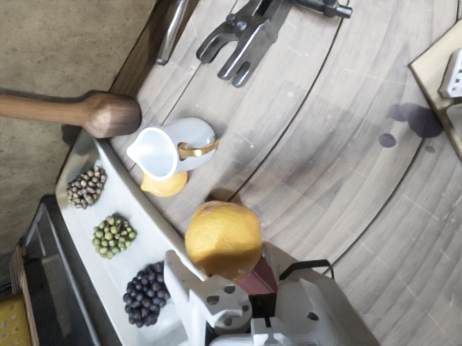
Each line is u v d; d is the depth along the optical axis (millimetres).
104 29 342
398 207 76
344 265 68
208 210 94
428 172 76
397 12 168
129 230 189
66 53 296
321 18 226
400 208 74
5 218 210
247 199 166
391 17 171
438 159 76
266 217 142
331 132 161
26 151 258
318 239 99
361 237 78
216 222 80
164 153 208
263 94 226
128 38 390
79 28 304
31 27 240
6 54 215
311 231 108
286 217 132
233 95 246
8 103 150
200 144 187
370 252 64
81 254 169
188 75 297
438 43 118
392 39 162
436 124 93
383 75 154
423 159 86
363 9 197
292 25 244
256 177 177
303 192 140
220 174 200
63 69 298
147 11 404
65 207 256
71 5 282
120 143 302
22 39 232
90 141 326
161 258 150
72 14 288
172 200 206
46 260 258
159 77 324
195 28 329
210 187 195
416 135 102
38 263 234
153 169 166
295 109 196
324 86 190
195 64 299
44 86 275
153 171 162
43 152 291
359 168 122
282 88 217
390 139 118
